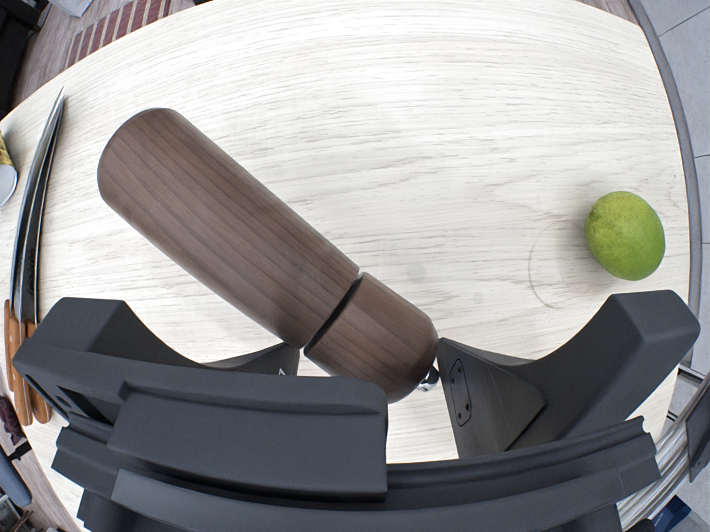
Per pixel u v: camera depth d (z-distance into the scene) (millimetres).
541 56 182
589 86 183
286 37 182
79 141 188
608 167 189
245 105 187
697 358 828
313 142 190
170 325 202
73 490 226
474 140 189
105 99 184
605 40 177
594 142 188
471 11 179
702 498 515
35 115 183
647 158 188
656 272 197
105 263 198
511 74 184
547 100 185
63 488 227
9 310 176
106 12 828
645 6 689
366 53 184
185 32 180
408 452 210
